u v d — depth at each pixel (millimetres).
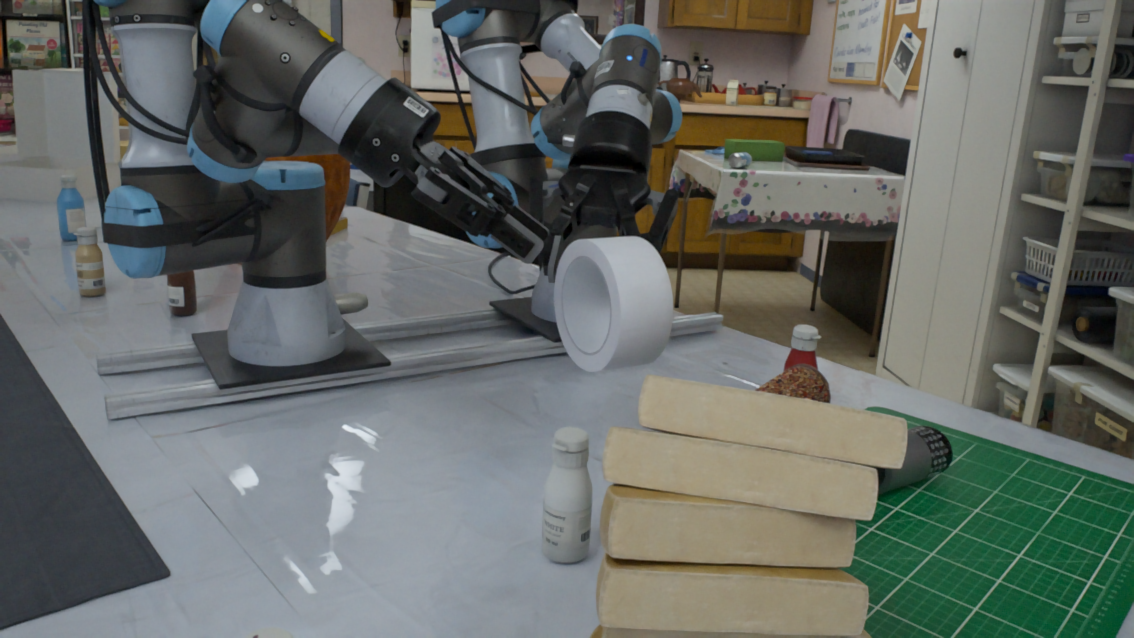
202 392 863
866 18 4075
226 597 572
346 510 691
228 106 672
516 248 661
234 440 804
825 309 4185
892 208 3300
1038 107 2343
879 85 3966
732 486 438
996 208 2475
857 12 4177
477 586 600
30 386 897
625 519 408
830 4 4549
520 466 782
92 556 603
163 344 1052
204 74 653
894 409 958
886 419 444
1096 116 2075
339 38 4899
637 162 787
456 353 1002
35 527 637
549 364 1049
